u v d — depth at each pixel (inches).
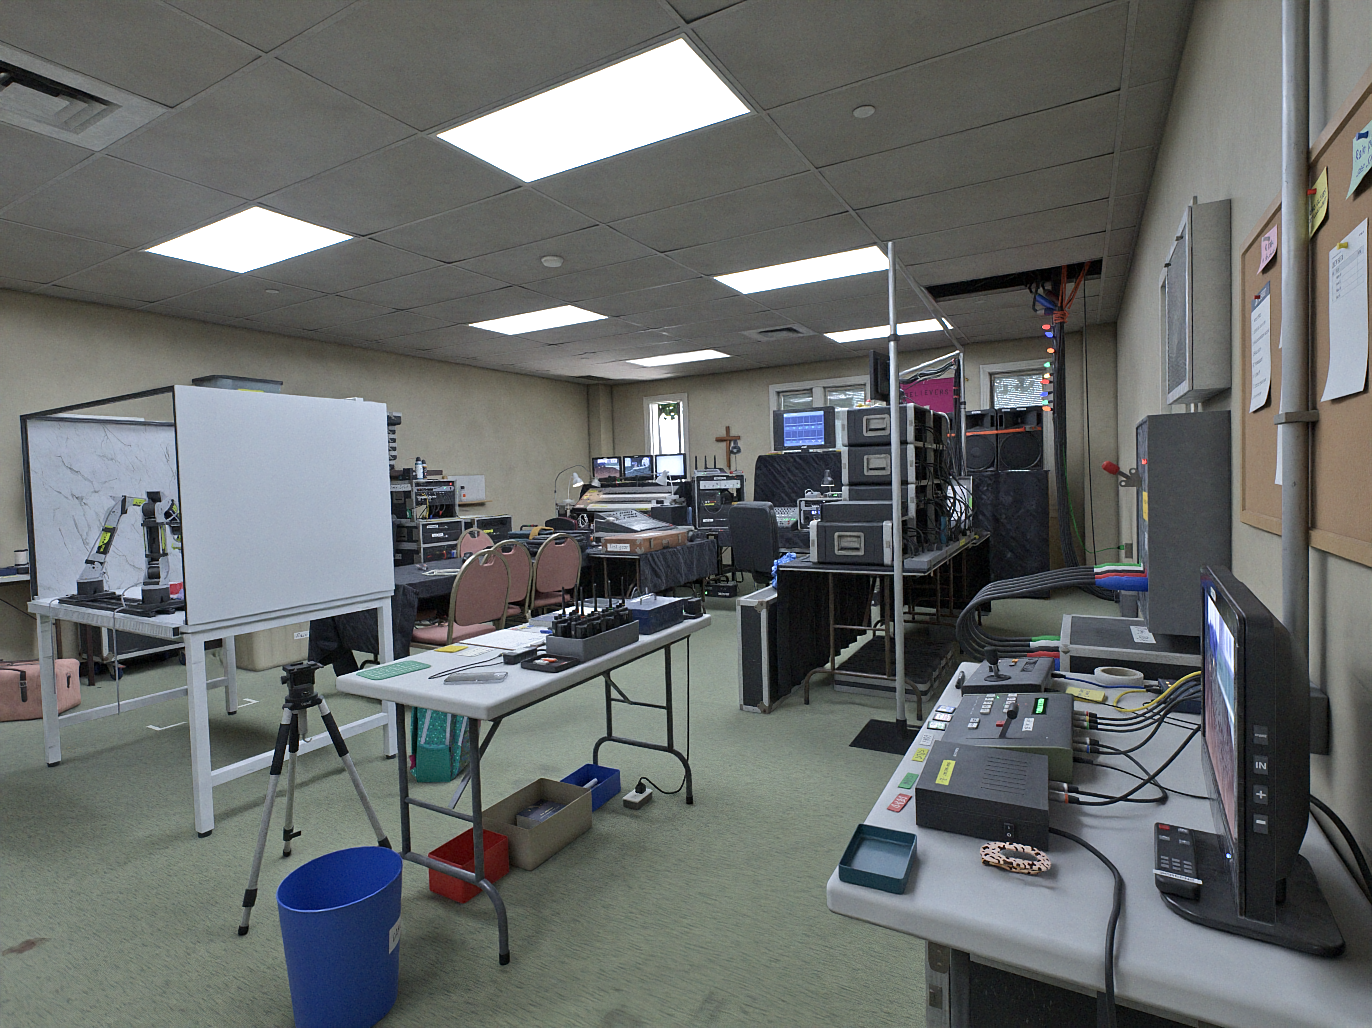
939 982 47.11
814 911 80.54
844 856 37.67
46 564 132.05
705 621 107.31
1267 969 29.30
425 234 153.53
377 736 141.74
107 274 174.29
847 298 221.43
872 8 83.53
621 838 98.33
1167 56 95.34
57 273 172.65
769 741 132.55
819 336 281.43
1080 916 33.13
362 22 83.25
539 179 127.43
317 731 145.78
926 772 43.85
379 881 72.62
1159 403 126.89
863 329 270.41
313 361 257.00
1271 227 50.01
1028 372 299.90
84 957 76.47
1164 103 107.63
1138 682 66.90
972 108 107.28
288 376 248.84
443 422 309.14
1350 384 35.16
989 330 279.96
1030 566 266.63
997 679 64.79
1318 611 42.37
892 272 128.20
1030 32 89.22
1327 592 40.78
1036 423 265.70
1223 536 67.19
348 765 89.74
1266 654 27.08
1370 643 34.75
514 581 176.76
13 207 132.92
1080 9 85.06
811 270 190.16
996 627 221.97
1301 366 41.38
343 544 120.89
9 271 169.87
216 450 103.51
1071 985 43.14
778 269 188.29
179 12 80.46
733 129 111.71
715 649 204.85
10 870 94.89
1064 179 134.98
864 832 40.77
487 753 130.96
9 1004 69.70
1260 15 54.27
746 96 101.98
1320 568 41.93
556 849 94.79
